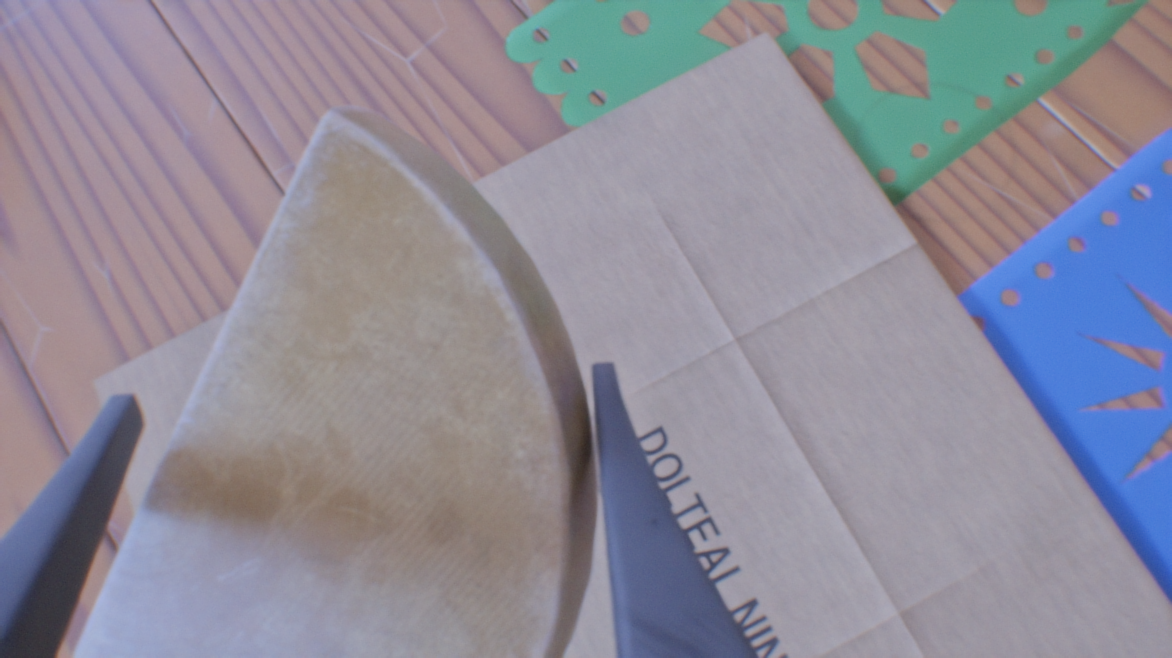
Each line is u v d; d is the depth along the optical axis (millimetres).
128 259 407
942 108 377
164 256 405
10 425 389
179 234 408
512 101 406
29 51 453
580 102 401
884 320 348
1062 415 333
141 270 404
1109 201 356
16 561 132
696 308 359
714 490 336
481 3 425
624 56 405
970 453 328
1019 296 349
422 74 417
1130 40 376
